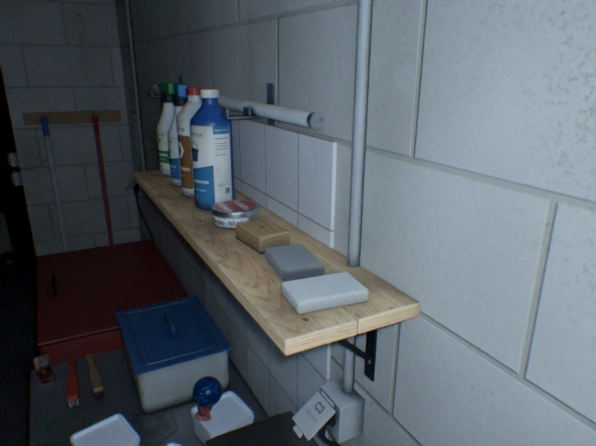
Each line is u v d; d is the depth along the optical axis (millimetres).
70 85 2439
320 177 806
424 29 554
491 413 548
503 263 502
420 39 562
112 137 2605
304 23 792
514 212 481
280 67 893
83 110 2500
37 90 2377
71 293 1773
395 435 730
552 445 481
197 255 1669
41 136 2442
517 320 497
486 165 503
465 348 570
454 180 546
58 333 1509
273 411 1185
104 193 2603
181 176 1103
